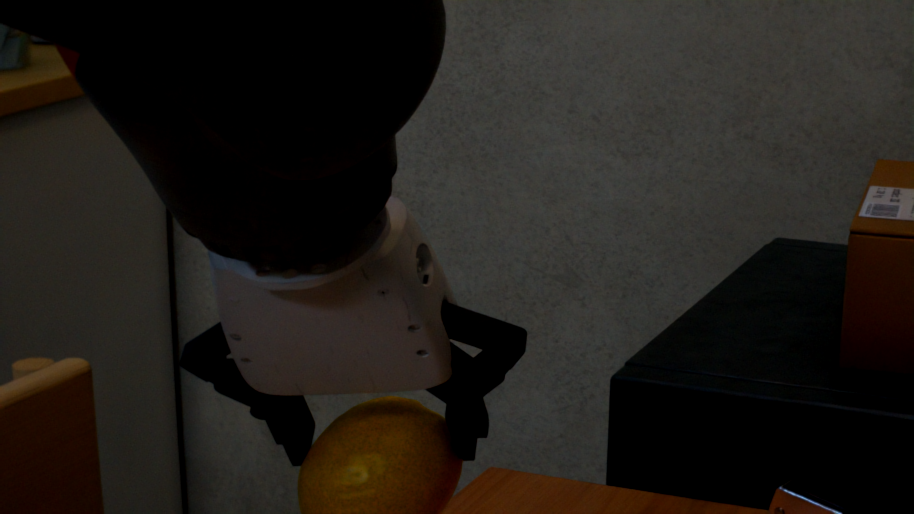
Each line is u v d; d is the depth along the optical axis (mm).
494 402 1887
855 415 1062
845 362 1119
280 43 562
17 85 1661
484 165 1810
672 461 1118
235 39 552
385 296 749
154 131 623
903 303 1097
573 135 1763
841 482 1078
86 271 1828
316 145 605
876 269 1095
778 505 922
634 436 1123
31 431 939
